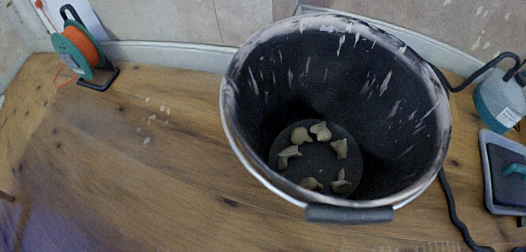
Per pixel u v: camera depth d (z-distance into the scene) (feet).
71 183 1.401
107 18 1.715
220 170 1.488
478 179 1.285
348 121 1.530
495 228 1.010
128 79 2.071
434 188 1.311
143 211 1.315
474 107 1.706
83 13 1.685
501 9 1.069
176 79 2.001
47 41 2.509
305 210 0.575
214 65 1.907
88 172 1.470
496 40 1.369
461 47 1.726
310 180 1.268
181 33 1.725
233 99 0.823
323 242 1.199
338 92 1.405
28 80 2.550
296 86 1.369
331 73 1.305
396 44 0.932
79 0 1.498
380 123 1.243
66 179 1.419
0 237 0.843
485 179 1.230
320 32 1.091
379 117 1.243
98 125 1.747
